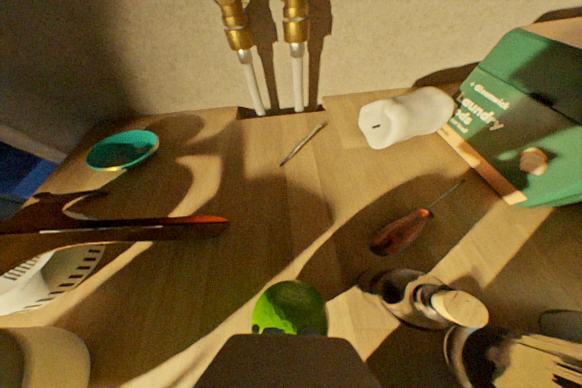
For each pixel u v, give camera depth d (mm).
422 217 175
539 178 165
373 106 223
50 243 160
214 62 289
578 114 137
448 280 161
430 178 222
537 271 158
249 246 197
